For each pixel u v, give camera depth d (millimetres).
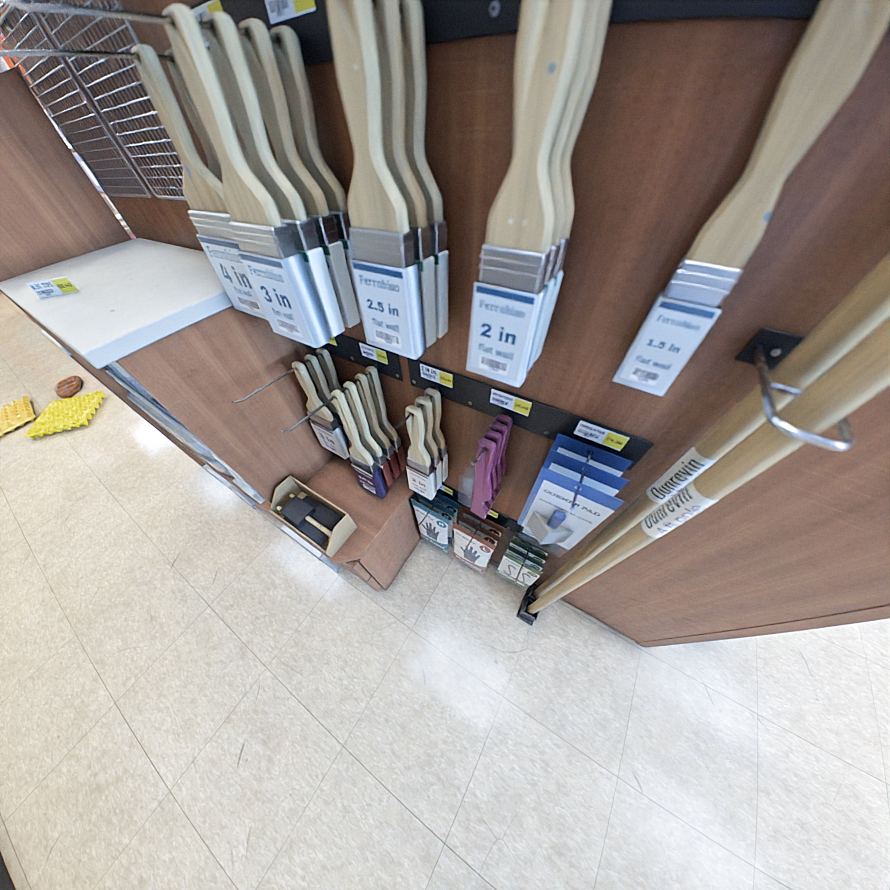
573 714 698
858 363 137
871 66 117
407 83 202
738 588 421
